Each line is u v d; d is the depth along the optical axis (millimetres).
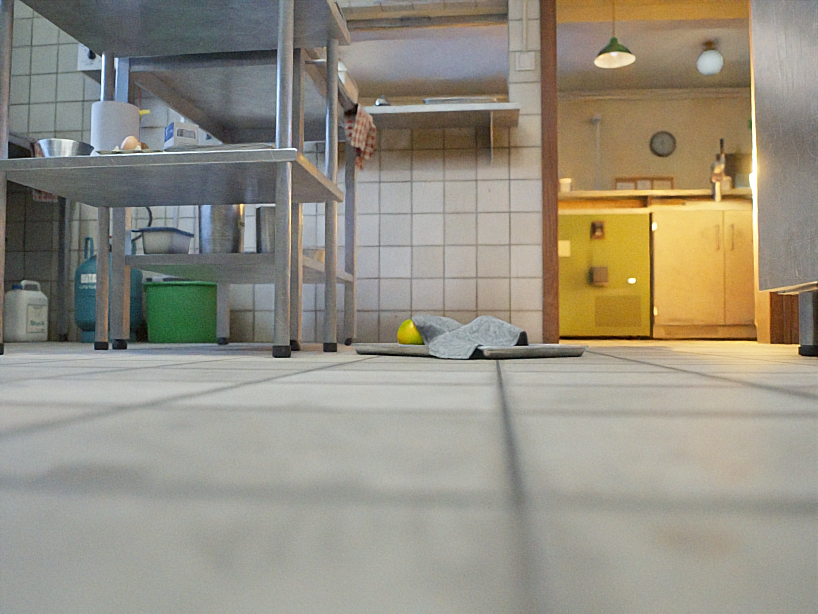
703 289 4784
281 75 1472
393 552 170
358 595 141
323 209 3423
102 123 1835
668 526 192
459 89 8672
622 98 8667
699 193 5186
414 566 159
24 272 3587
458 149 3361
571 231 4920
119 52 2001
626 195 5254
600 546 174
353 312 2795
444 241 3353
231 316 3455
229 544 175
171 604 135
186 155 1484
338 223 3412
